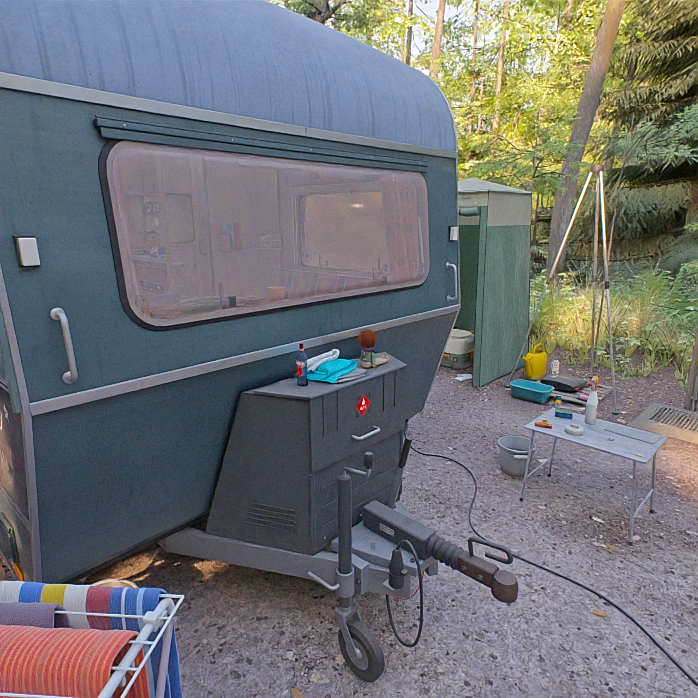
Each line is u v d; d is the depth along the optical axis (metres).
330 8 8.389
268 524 1.870
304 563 1.861
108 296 1.380
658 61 9.518
